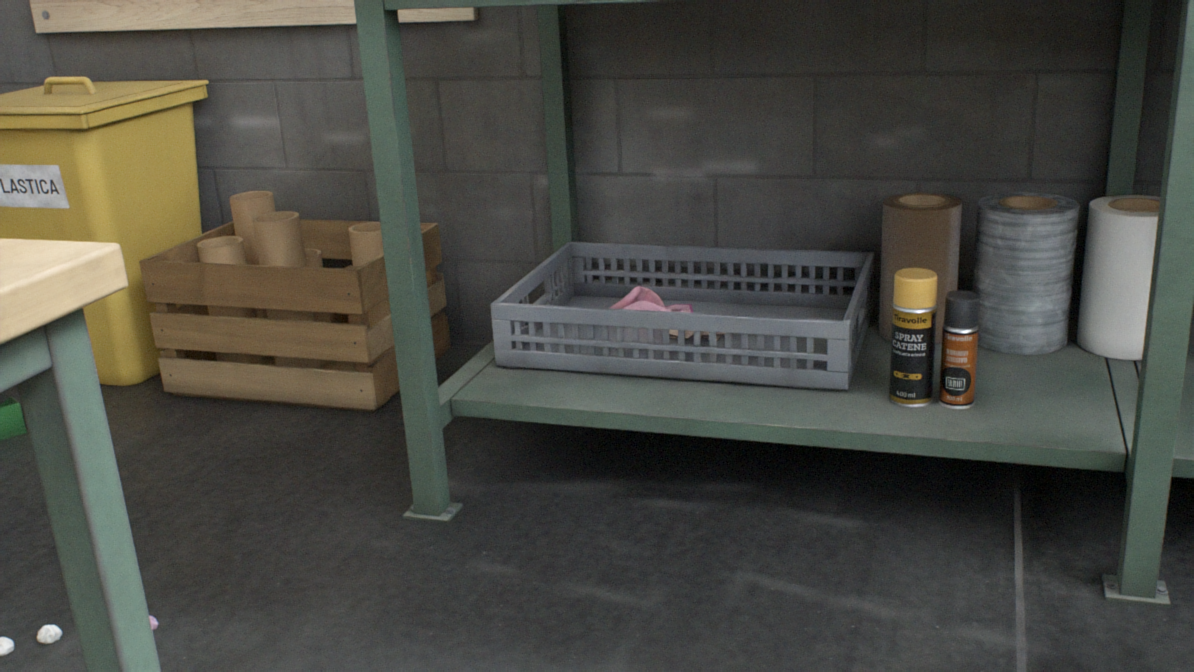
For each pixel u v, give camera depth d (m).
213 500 2.007
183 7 2.590
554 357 1.977
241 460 2.155
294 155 2.660
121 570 0.564
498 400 1.892
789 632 1.554
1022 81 2.133
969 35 2.134
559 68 2.315
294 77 2.591
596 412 1.833
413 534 1.858
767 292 2.230
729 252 2.226
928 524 1.803
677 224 2.432
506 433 2.206
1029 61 2.117
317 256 2.516
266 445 2.212
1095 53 2.080
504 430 2.220
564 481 2.005
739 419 1.772
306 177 2.670
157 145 2.506
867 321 2.091
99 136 2.336
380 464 2.107
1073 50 2.089
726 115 2.322
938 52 2.160
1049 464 1.637
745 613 1.601
